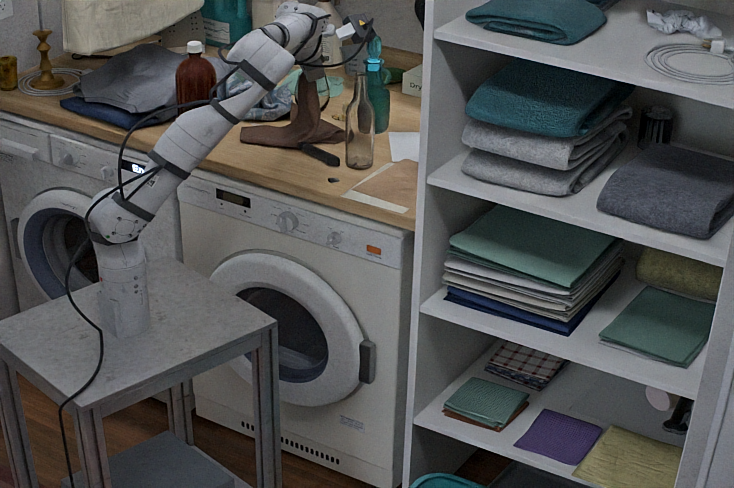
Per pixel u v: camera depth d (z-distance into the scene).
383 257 2.849
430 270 2.784
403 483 3.096
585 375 3.125
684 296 2.837
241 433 3.460
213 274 3.129
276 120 3.166
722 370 2.369
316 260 2.970
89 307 2.727
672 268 2.817
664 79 2.254
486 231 2.802
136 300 2.596
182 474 2.937
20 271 3.613
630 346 2.637
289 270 2.984
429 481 2.925
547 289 2.653
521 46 2.377
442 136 2.622
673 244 2.390
